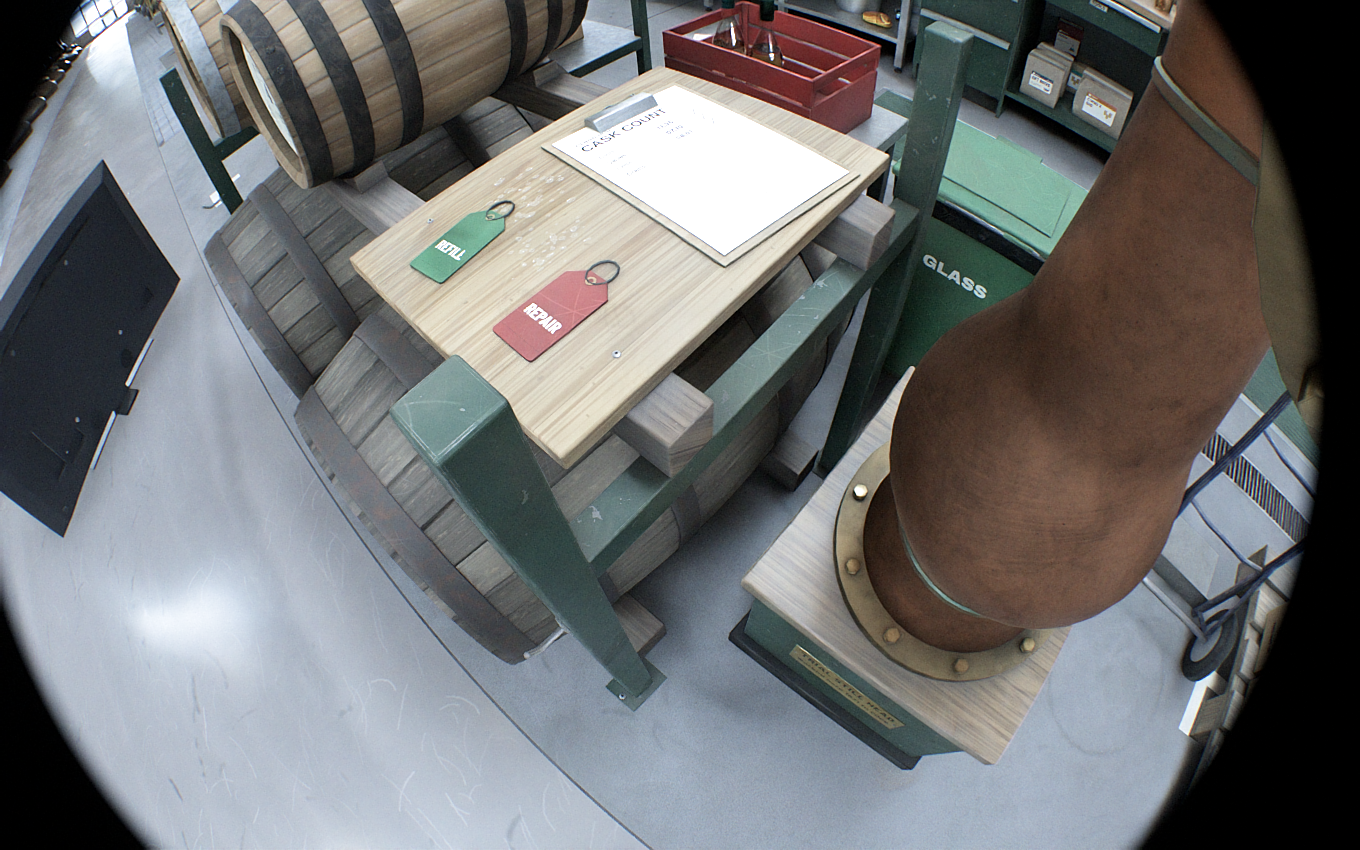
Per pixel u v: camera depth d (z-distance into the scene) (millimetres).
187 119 1019
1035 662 675
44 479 1253
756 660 1119
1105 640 1017
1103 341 340
